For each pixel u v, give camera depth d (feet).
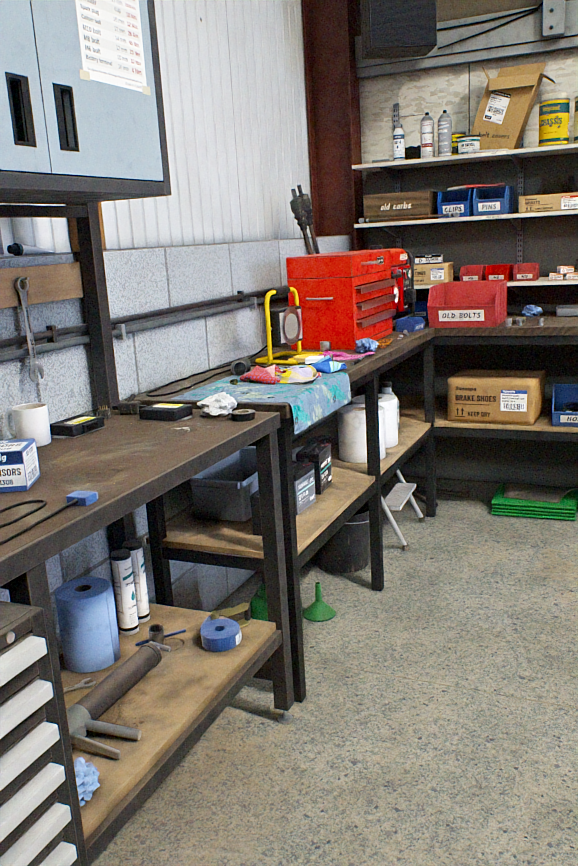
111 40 5.552
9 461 4.958
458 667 8.255
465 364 13.823
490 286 12.316
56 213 6.598
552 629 8.908
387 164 12.523
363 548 10.690
